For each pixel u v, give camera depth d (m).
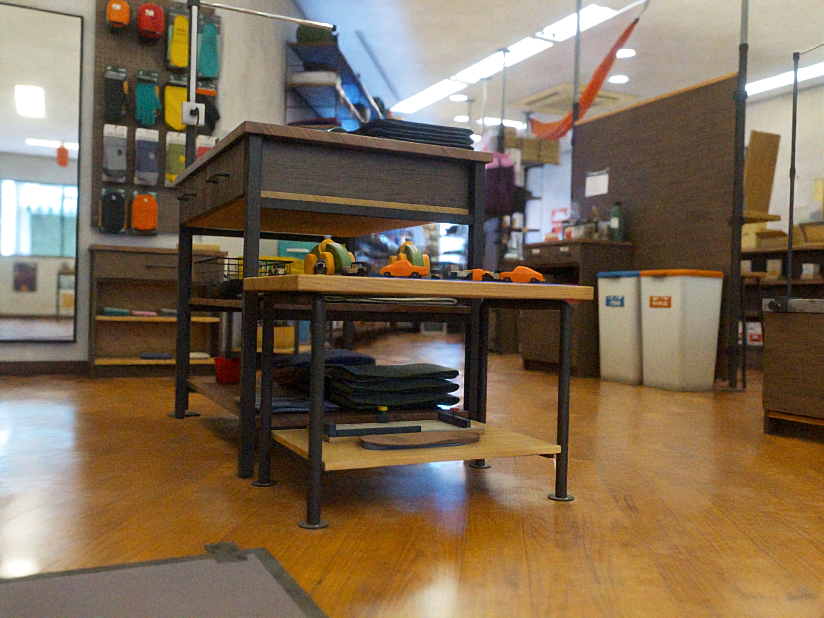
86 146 3.833
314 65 5.095
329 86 5.087
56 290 3.764
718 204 3.960
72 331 3.799
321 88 5.162
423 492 1.640
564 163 10.354
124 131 3.806
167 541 1.265
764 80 6.910
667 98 4.297
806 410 2.404
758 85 7.162
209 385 2.394
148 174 3.849
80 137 3.798
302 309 1.778
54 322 3.763
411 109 8.376
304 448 1.499
